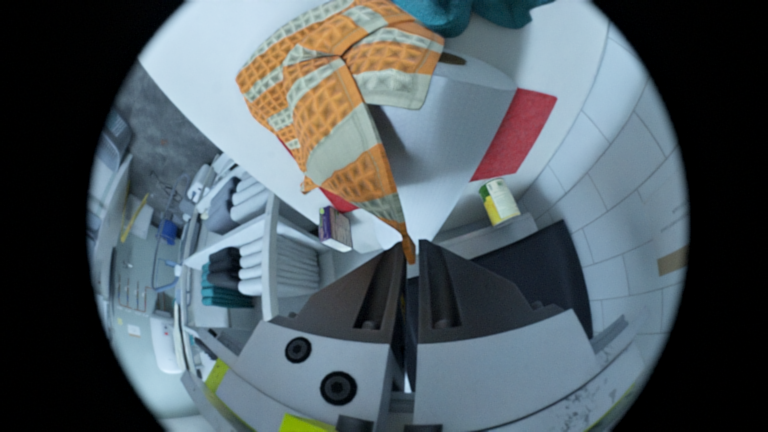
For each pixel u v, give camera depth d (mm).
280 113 122
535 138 233
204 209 648
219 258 430
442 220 210
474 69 66
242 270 423
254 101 93
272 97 101
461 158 102
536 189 410
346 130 74
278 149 183
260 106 102
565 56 65
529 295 236
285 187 251
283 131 145
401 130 89
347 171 85
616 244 134
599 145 135
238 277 443
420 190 135
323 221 315
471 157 105
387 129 93
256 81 78
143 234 579
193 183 725
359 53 59
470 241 394
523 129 213
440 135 85
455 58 83
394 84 58
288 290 433
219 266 413
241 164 178
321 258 716
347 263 684
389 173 70
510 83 66
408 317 289
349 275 65
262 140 161
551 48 66
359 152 75
